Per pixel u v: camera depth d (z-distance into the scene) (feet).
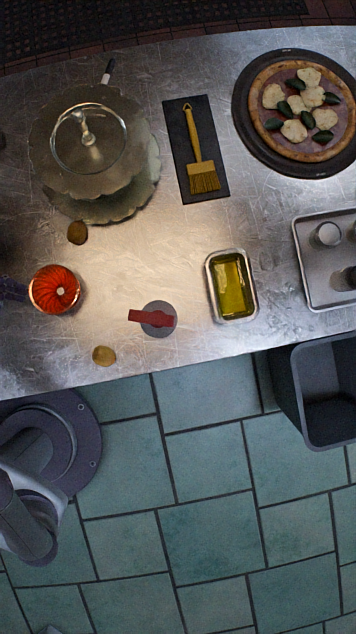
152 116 4.250
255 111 4.212
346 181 4.286
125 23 7.248
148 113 4.250
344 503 7.271
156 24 7.260
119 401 7.207
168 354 4.233
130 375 4.224
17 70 7.218
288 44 4.289
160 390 7.223
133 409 7.211
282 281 4.262
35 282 3.960
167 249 4.242
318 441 5.487
